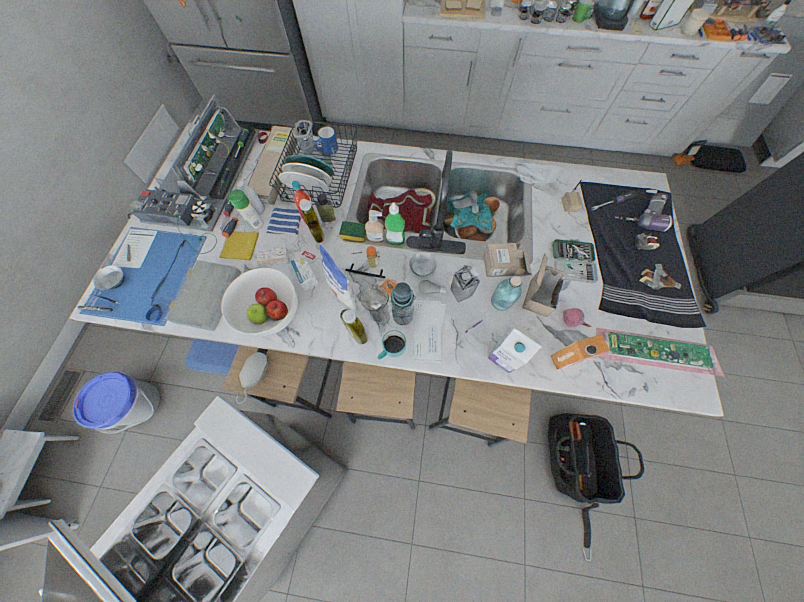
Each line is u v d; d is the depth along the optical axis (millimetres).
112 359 2086
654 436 1892
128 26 2215
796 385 2009
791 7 2195
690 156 2716
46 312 1962
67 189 1984
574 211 1418
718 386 2008
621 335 1166
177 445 1879
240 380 1306
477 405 1341
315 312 1229
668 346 1148
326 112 2822
